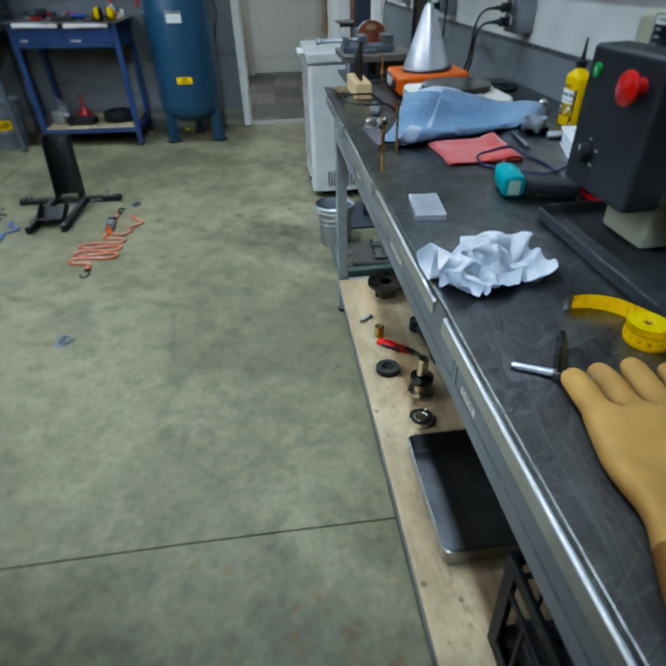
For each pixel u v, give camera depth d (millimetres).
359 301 2088
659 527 375
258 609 1258
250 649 1187
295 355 2069
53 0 4418
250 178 3826
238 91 4948
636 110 652
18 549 1407
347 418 1774
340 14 4765
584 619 451
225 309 2361
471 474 1367
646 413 456
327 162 3357
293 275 2610
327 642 1195
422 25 1639
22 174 3961
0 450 1695
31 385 1955
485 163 1125
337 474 1580
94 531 1443
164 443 1700
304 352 2084
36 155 4357
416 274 770
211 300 2427
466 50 2281
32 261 2786
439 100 1365
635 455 425
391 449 1445
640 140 648
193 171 3977
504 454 499
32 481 1589
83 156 4325
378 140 1263
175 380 1959
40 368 2037
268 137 4731
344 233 2116
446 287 700
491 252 684
